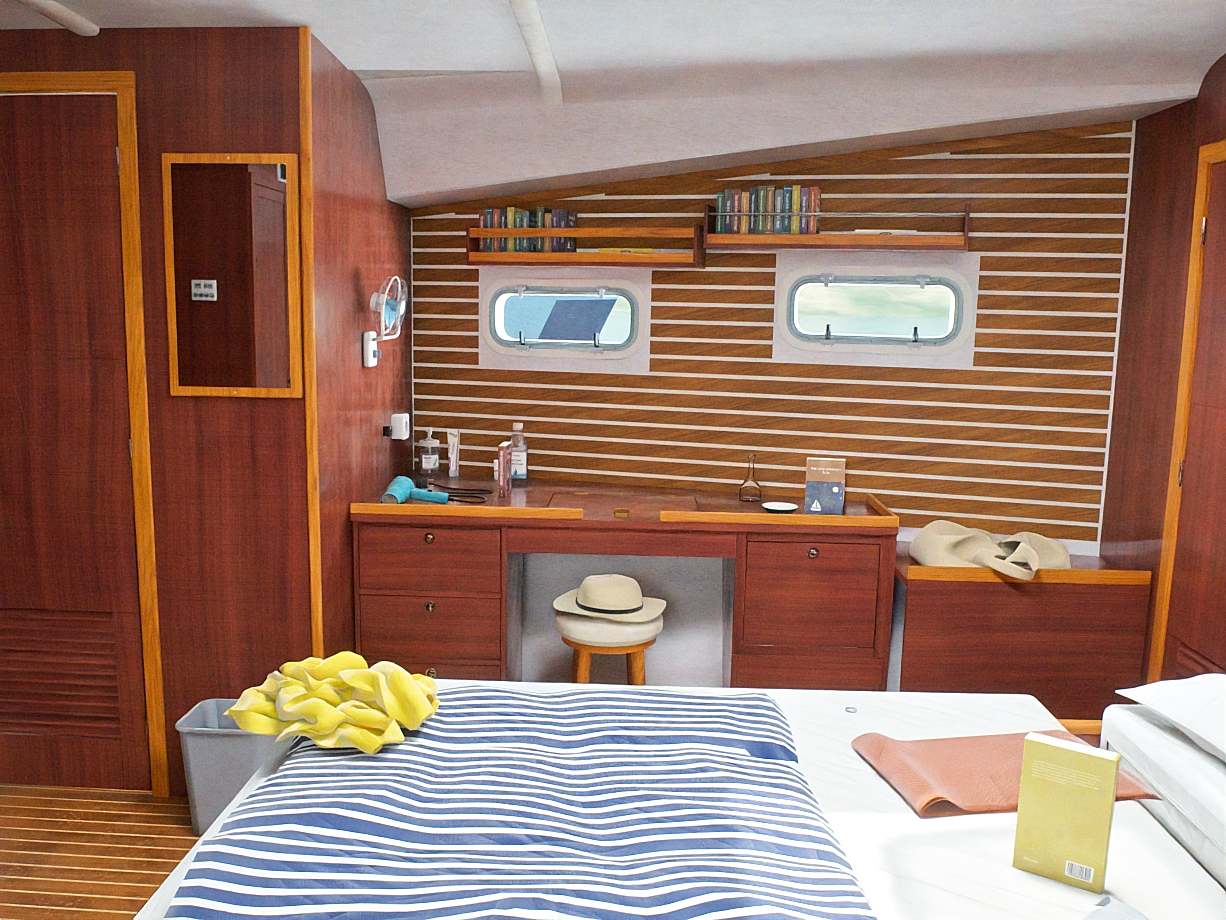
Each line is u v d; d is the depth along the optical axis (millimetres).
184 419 2596
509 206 3502
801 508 3154
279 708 1558
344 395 2868
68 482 2628
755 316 3314
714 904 1099
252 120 2479
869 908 1128
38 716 2741
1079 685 2824
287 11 2331
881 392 3233
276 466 2609
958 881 1268
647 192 3358
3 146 2501
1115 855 1331
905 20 2307
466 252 3420
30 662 2721
